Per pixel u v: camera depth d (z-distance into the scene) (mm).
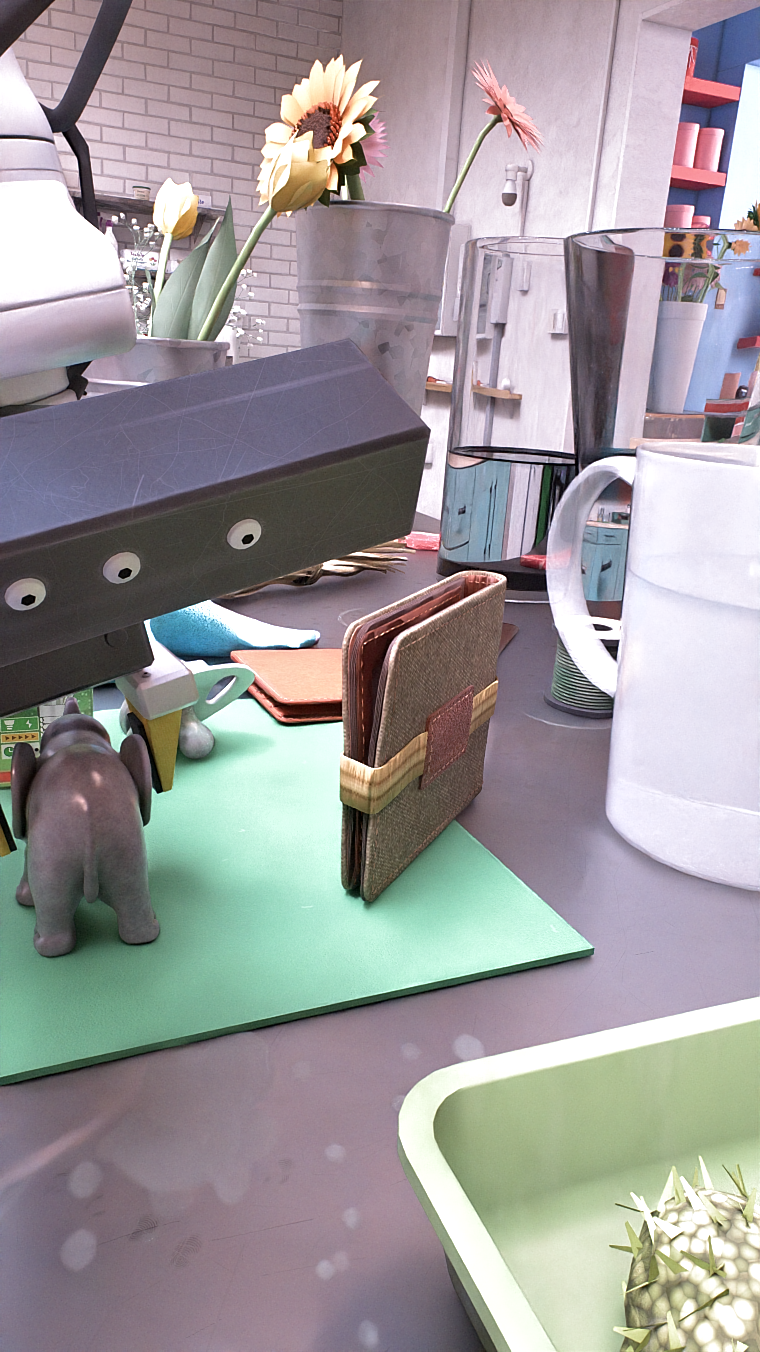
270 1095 240
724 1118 224
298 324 5681
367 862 309
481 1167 200
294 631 604
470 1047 261
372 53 4976
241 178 5326
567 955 300
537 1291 192
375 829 308
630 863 364
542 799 412
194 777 403
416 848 347
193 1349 179
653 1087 215
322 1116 234
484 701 379
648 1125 216
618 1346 183
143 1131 226
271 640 567
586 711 512
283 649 571
